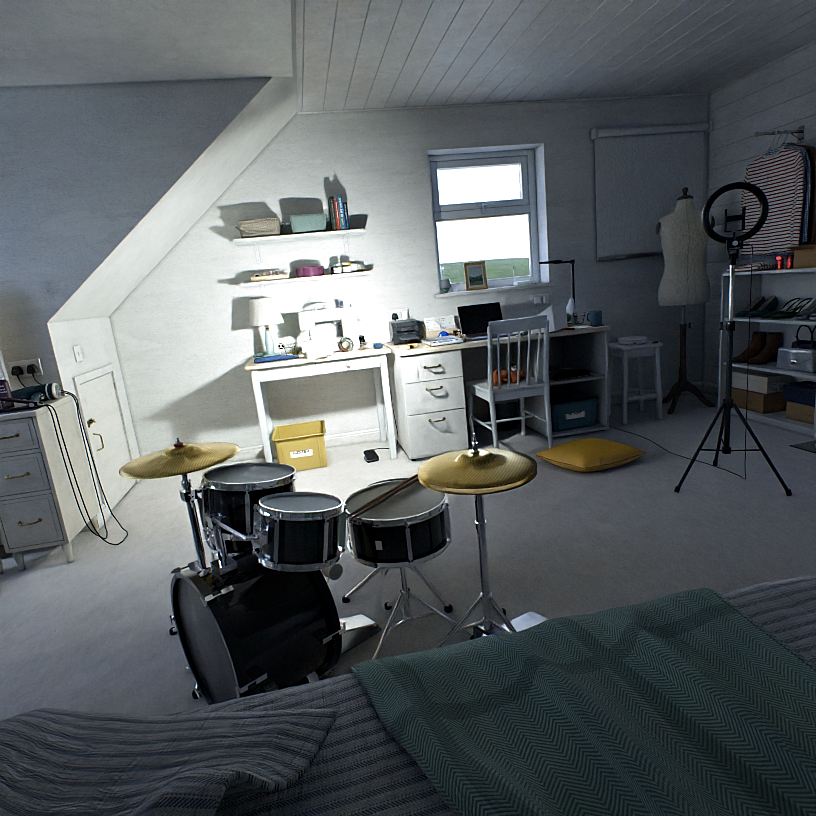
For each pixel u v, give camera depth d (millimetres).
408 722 608
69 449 2737
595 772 545
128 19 2072
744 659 678
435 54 2956
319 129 3704
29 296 2739
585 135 4057
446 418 3579
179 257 3699
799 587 828
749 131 3870
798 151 3299
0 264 2687
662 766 517
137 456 3858
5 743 627
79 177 2676
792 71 3491
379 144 3796
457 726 617
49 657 1911
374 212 3881
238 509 1526
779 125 3634
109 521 3120
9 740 632
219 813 562
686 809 465
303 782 588
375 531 1566
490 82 3467
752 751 545
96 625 2079
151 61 2439
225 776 499
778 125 3641
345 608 2023
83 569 2556
